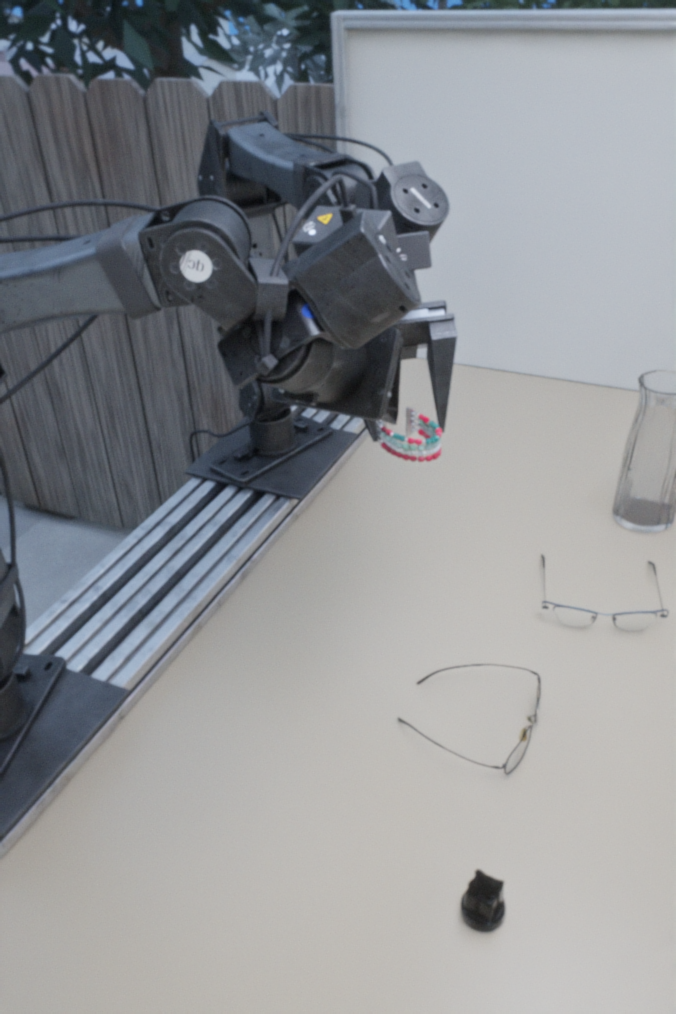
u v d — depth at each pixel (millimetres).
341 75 1453
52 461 2519
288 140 1041
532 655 1022
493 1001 706
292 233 612
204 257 589
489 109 1402
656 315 1457
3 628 829
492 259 1527
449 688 985
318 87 1635
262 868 813
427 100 1435
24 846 844
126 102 1822
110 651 1036
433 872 801
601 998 704
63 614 1068
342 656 1035
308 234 695
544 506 1265
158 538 1178
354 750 920
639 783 870
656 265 1417
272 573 1169
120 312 622
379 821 848
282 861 818
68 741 887
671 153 1325
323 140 1683
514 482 1320
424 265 809
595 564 1152
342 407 720
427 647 1040
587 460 1361
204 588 1085
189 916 778
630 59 1284
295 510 1259
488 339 1607
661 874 789
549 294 1516
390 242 698
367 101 1477
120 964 745
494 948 741
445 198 856
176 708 980
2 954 757
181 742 940
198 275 596
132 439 2331
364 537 1225
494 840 825
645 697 961
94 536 2574
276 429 1281
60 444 2466
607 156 1364
